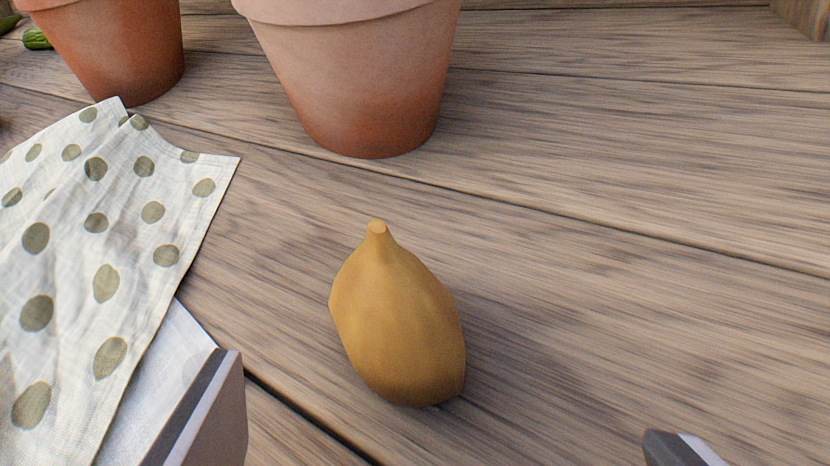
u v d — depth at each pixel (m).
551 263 0.142
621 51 0.232
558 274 0.138
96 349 0.154
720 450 0.095
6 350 0.157
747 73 0.193
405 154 0.207
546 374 0.116
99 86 0.328
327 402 0.124
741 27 0.223
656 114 0.187
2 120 0.388
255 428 0.123
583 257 0.141
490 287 0.140
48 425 0.136
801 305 0.114
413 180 0.194
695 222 0.141
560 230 0.151
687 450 0.066
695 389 0.105
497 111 0.217
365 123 0.196
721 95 0.186
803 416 0.096
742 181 0.149
